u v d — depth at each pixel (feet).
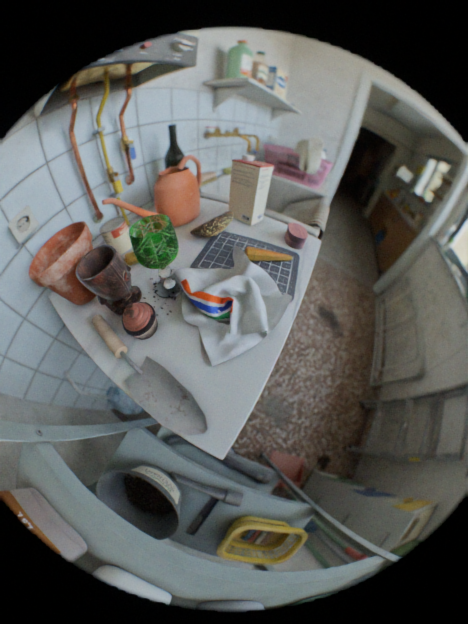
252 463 1.897
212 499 0.901
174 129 1.134
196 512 0.818
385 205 5.828
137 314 0.798
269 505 0.881
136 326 0.799
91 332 0.915
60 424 1.170
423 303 2.755
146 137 0.979
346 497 1.328
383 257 5.370
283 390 3.541
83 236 0.707
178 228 1.453
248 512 0.844
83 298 0.948
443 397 1.219
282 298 0.958
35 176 0.359
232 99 1.201
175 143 1.315
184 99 0.821
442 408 1.132
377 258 6.294
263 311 0.866
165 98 0.676
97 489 0.557
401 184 5.176
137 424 1.162
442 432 0.919
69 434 0.439
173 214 1.319
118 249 1.195
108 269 0.661
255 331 0.864
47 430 0.331
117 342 0.818
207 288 0.841
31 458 0.177
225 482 0.995
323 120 1.964
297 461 2.755
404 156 3.617
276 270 1.239
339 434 3.029
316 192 2.420
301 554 0.573
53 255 0.786
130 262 1.151
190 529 0.703
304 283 1.218
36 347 1.016
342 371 3.792
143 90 0.433
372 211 7.740
